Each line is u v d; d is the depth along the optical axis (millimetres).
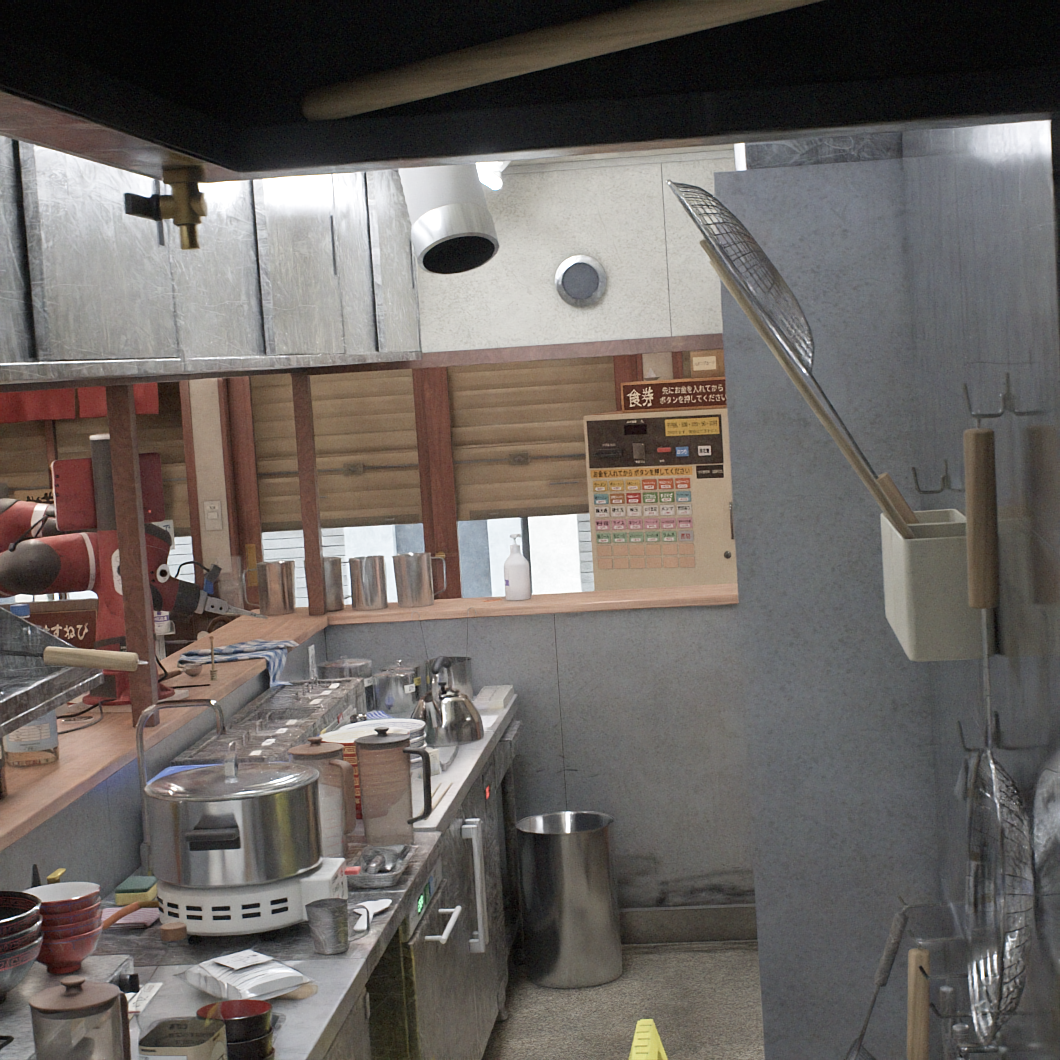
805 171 2614
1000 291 1717
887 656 2656
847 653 2660
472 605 6428
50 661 2852
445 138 1382
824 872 2687
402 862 4109
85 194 3029
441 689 5552
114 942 3774
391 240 5752
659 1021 5668
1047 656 1565
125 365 3165
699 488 7993
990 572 1713
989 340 1810
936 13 1388
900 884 2679
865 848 2680
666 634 6334
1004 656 1832
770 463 2649
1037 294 1510
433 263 3184
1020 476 1659
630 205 6235
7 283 2758
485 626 6384
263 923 3688
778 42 1399
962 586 1876
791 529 2654
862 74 1396
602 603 6314
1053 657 1534
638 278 6251
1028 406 1590
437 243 3097
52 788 3931
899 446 2632
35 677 2980
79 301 2973
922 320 2440
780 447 2646
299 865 3725
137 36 1335
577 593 6565
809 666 2666
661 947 6366
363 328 5389
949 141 2038
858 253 2617
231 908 3675
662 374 8560
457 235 3089
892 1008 2694
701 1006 5773
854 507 2644
